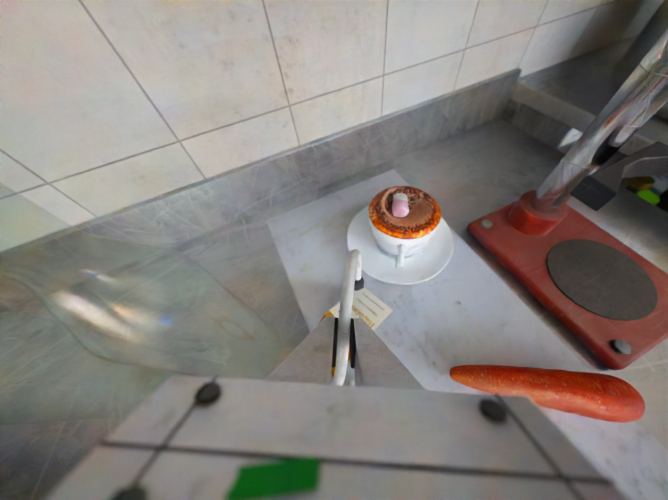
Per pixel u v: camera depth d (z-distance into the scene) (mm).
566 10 412
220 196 374
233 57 268
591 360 263
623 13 474
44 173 271
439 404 64
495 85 452
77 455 256
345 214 406
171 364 299
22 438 269
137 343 318
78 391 291
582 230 333
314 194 444
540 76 472
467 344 280
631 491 206
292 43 282
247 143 345
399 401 64
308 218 409
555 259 311
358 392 67
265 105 318
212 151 332
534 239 332
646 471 212
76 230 320
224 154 342
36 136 247
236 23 249
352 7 281
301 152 379
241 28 253
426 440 54
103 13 209
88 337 328
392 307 312
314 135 381
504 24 381
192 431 53
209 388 63
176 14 227
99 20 211
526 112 549
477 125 515
